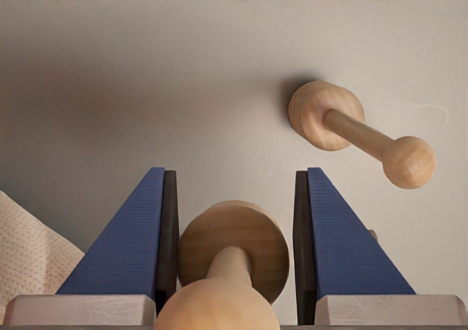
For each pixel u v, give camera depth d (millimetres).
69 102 317
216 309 88
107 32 315
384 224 336
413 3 325
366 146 250
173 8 316
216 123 324
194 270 171
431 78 329
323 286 145
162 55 318
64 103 317
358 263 149
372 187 333
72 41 314
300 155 329
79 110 318
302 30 322
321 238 154
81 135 319
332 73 325
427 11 326
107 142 321
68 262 308
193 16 317
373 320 134
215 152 325
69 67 315
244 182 328
